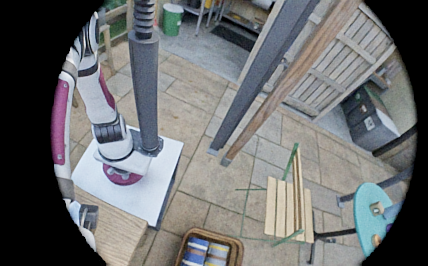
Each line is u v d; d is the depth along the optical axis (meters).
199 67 2.214
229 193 1.385
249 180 1.526
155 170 0.679
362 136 2.468
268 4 2.934
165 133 1.478
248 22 3.489
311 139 2.233
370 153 2.693
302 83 2.130
